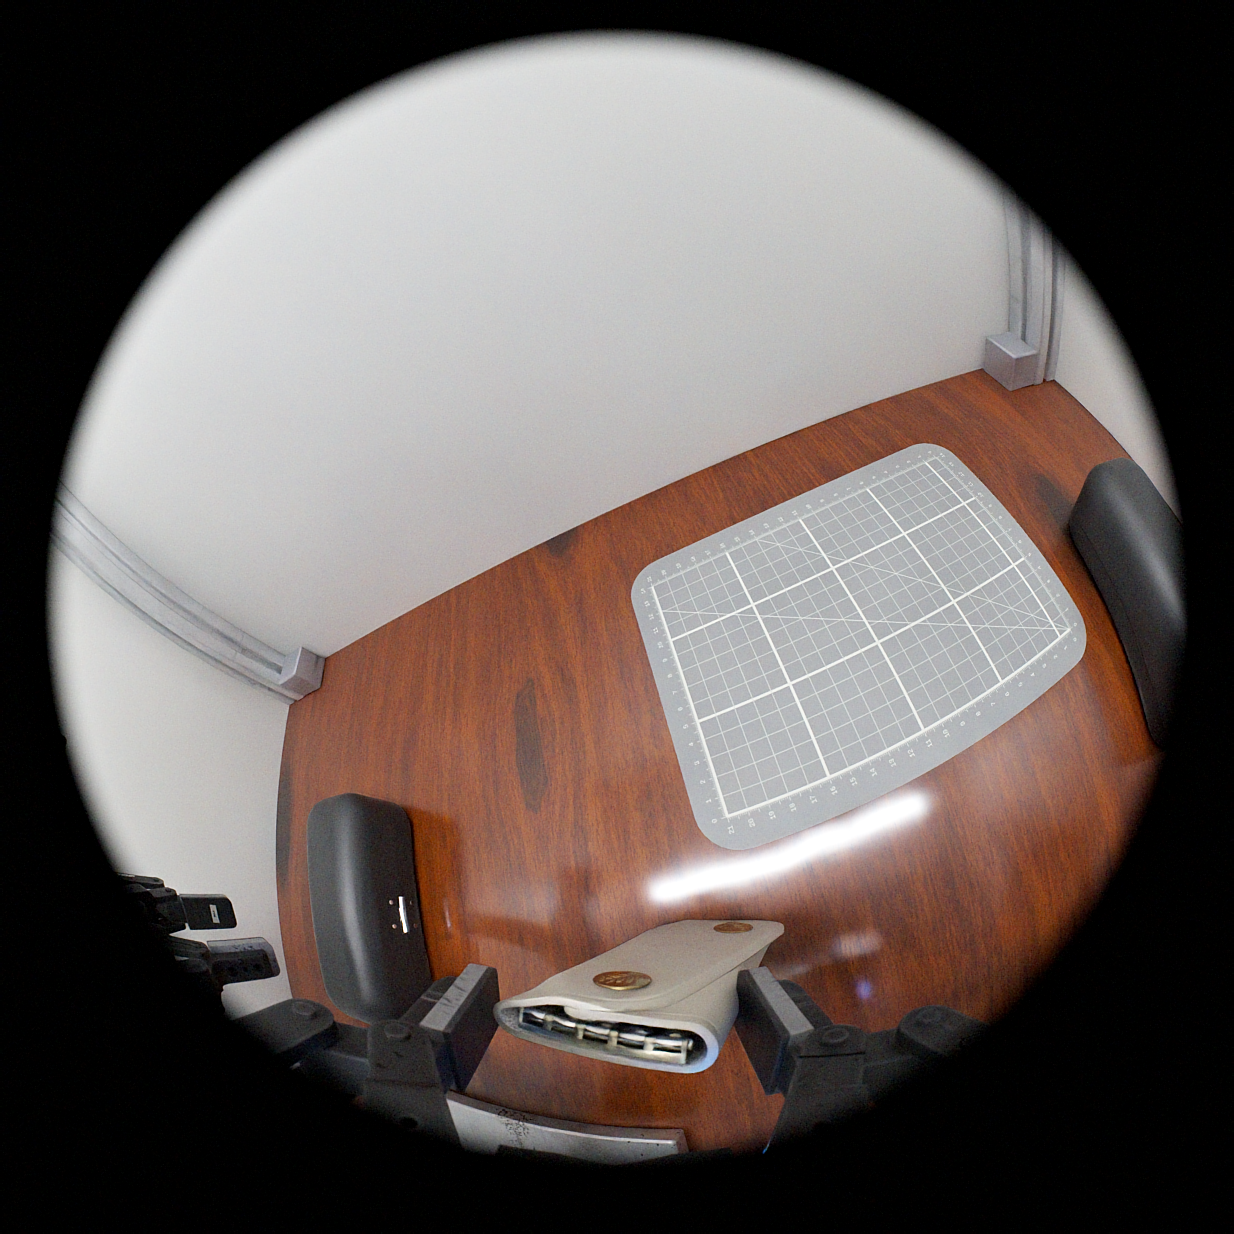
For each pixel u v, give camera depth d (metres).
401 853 0.219
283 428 0.198
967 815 0.127
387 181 0.107
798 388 0.248
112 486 0.152
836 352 0.226
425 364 0.197
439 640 0.324
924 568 0.189
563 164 0.123
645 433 0.264
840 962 0.119
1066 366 0.164
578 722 0.236
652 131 0.111
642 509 0.301
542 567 0.314
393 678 0.327
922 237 0.148
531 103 0.089
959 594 0.173
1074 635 0.128
